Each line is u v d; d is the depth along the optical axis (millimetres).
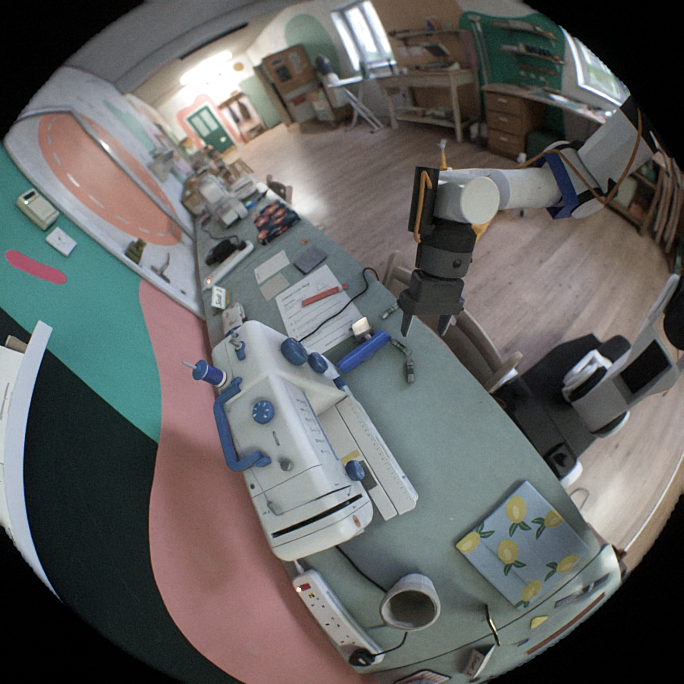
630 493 443
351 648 228
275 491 226
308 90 3788
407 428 469
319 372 416
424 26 1272
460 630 205
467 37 1009
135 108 2011
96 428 303
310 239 897
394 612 249
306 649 239
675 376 168
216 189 1084
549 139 1215
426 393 487
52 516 127
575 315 985
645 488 384
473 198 245
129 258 678
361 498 262
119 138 1058
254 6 1342
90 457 258
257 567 381
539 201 277
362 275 708
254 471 245
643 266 812
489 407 421
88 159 619
